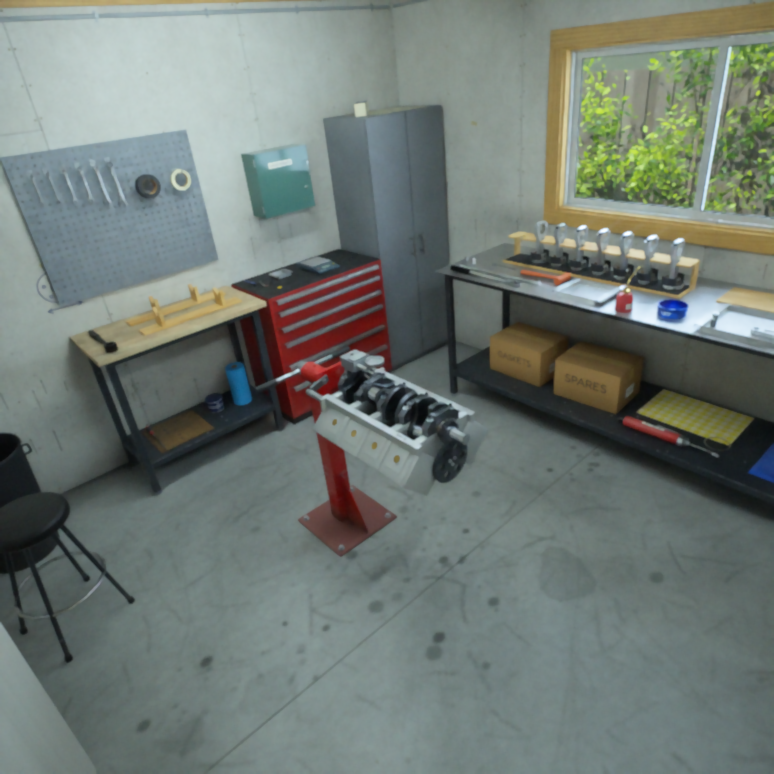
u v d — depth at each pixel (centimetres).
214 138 337.5
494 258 367.5
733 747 188.6
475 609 245.0
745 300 272.3
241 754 201.5
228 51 327.4
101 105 294.1
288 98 360.4
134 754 205.0
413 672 222.4
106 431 349.3
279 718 211.5
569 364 332.1
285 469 344.6
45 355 313.3
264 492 327.4
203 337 372.8
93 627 255.6
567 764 188.8
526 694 210.6
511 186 374.5
